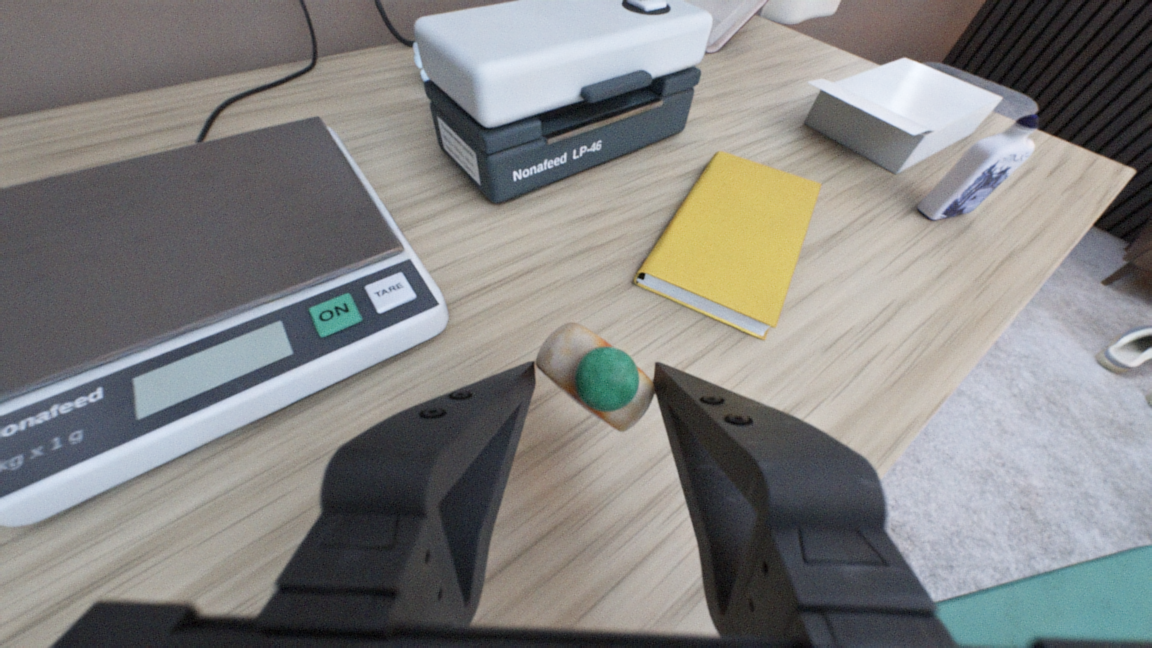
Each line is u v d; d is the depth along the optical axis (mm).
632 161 358
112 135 336
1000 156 285
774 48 534
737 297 250
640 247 293
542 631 58
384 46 468
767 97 448
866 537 65
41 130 335
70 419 172
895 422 223
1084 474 1003
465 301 255
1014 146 284
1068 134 1557
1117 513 951
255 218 243
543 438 206
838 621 56
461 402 100
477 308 252
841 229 319
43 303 199
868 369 242
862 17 1105
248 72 413
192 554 168
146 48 378
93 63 365
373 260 231
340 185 266
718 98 440
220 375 187
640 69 299
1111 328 1298
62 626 153
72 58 356
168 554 168
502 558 174
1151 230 1350
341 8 442
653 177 346
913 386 237
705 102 432
